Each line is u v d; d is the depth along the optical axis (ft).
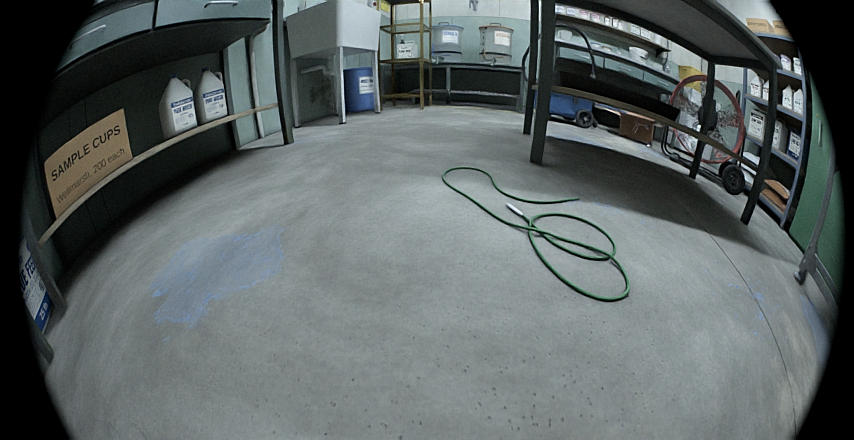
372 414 0.600
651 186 2.251
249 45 3.300
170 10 0.770
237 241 1.292
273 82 4.432
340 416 0.584
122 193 1.799
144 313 0.724
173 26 0.976
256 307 0.894
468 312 0.922
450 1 7.565
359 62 7.352
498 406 0.620
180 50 1.649
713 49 1.383
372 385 0.677
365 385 0.676
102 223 1.457
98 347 0.406
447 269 1.123
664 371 0.601
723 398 0.387
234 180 2.279
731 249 1.206
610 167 2.670
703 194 2.370
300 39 3.851
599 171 2.461
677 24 1.497
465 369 0.729
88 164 0.703
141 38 0.667
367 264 1.147
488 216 1.516
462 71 9.372
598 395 0.599
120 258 1.060
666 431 0.414
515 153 2.770
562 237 1.300
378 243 1.283
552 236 1.316
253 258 1.162
